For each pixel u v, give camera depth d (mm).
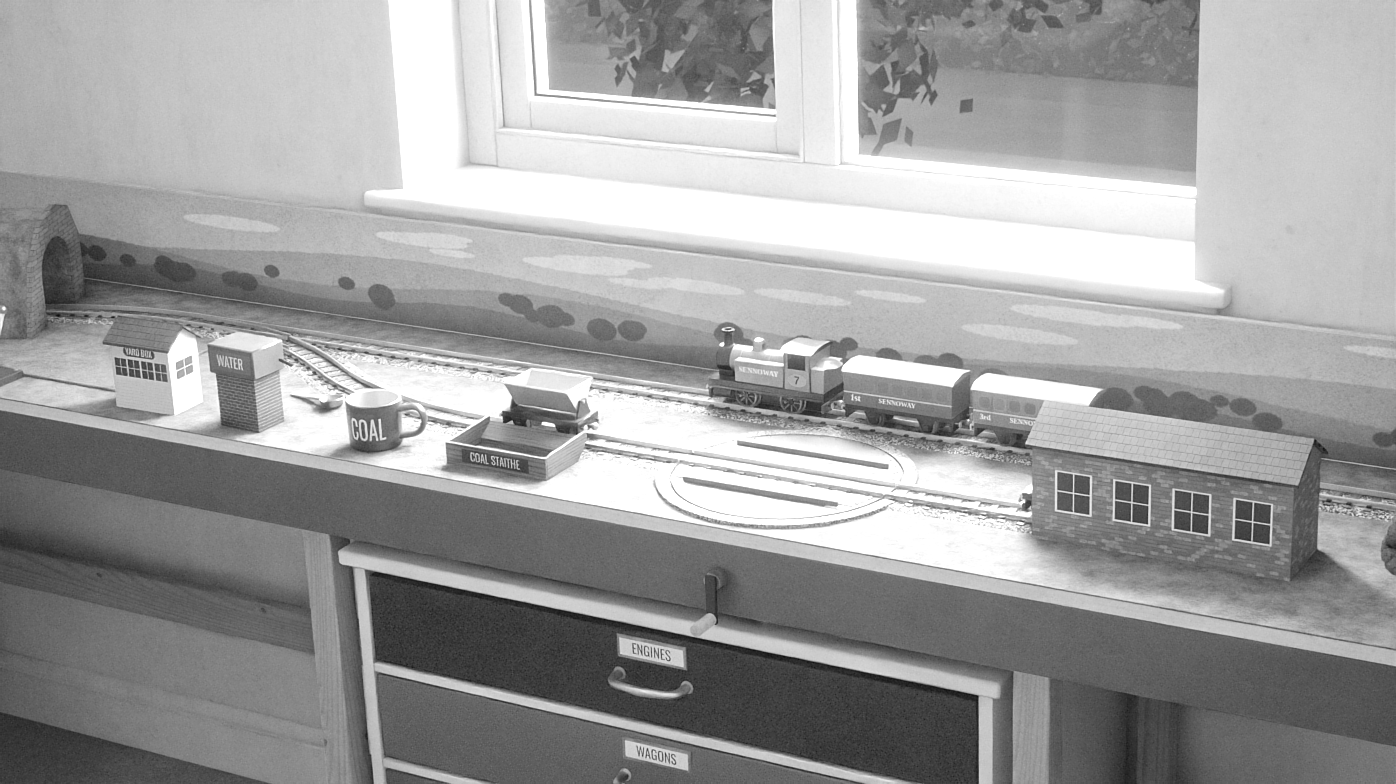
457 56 3704
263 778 4127
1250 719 3200
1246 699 2607
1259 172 2976
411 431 3175
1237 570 2701
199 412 3331
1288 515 2653
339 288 3708
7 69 3956
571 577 3012
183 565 4092
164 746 4225
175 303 3816
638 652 3033
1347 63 2884
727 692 2985
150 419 3311
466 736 3219
